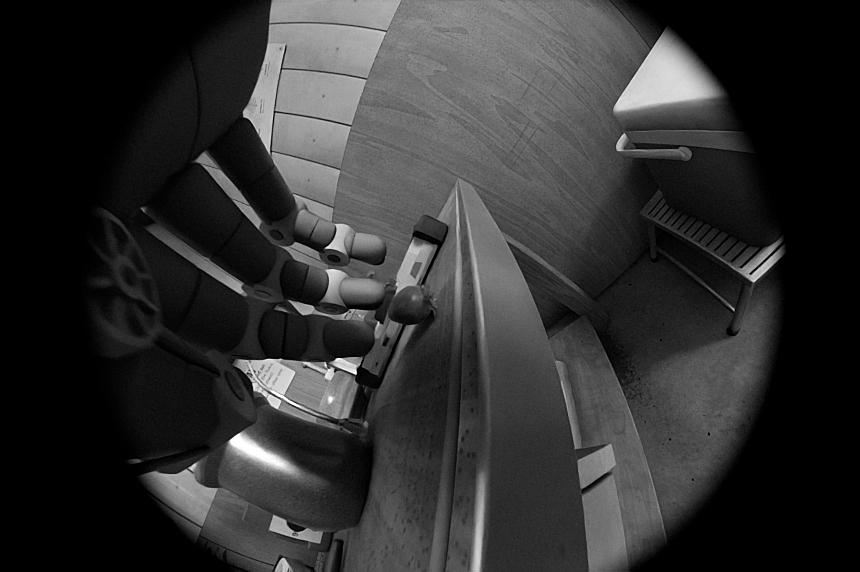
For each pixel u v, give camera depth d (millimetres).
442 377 54
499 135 336
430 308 88
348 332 87
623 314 476
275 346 59
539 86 222
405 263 171
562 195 406
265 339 55
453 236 136
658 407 222
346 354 85
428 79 254
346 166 428
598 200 380
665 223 218
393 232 577
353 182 464
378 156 407
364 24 140
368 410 201
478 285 64
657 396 241
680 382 193
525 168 382
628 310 458
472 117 314
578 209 420
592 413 318
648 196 304
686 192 126
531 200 440
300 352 69
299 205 86
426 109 311
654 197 247
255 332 53
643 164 251
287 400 120
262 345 54
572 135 284
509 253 110
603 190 354
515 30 134
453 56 206
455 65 222
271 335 58
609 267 526
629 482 124
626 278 501
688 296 239
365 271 710
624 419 228
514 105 272
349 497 51
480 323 51
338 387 220
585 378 400
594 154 296
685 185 119
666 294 318
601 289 606
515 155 364
